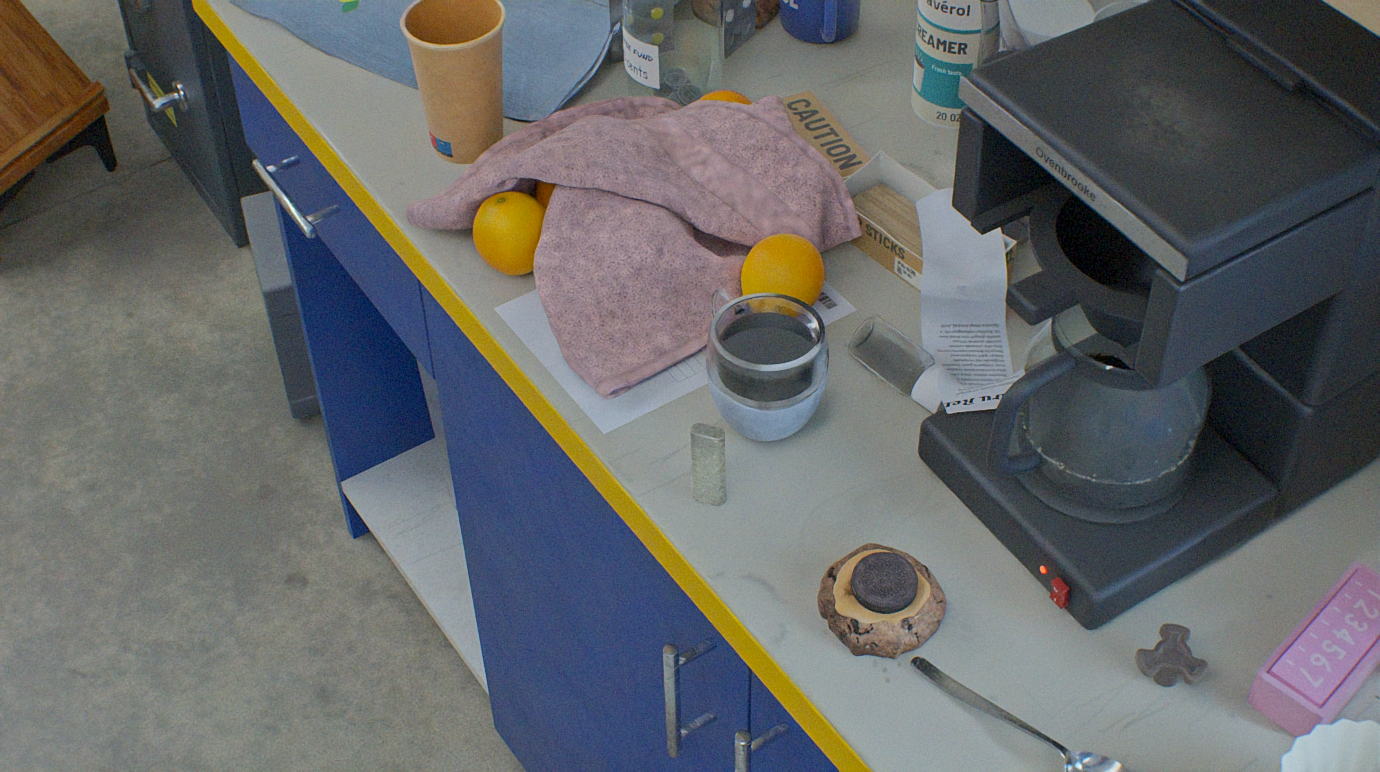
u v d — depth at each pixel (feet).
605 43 5.422
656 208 4.687
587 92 5.429
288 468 8.363
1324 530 4.141
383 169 5.183
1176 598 4.013
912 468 4.316
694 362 4.586
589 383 4.501
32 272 9.412
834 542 4.158
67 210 9.782
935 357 4.583
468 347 5.142
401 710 7.381
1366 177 3.367
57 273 9.400
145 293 9.266
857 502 4.243
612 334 4.577
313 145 5.410
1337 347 3.750
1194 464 4.092
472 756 7.215
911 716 3.807
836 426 4.420
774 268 4.549
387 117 5.364
